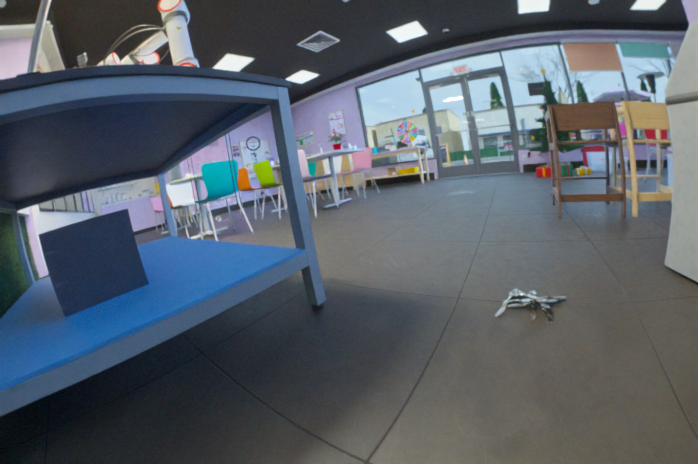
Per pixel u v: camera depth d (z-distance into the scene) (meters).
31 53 0.182
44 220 1.507
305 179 3.042
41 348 0.261
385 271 1.117
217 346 0.706
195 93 0.525
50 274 0.407
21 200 0.758
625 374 0.242
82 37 1.542
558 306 0.563
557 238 1.017
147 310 0.483
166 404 0.443
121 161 1.061
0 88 0.137
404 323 0.709
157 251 1.211
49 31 0.963
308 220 0.843
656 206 0.919
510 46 3.698
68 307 0.443
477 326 0.609
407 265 1.136
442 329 0.639
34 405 0.252
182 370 0.583
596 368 0.307
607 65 2.497
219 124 0.972
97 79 0.326
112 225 0.587
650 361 0.217
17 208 0.752
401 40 4.199
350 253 1.453
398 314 0.763
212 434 0.373
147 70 0.411
